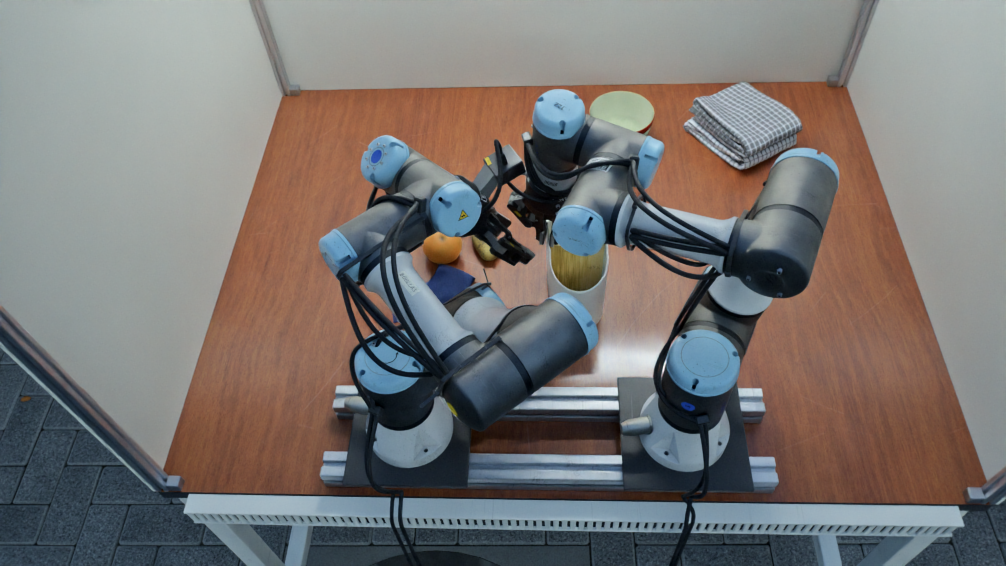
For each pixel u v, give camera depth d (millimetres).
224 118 1410
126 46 1082
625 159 891
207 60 1339
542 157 974
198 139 1305
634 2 1516
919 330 1265
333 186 1535
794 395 1206
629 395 1169
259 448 1199
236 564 1923
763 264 787
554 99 930
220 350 1313
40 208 899
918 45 1313
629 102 1570
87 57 990
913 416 1174
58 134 932
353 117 1657
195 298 1295
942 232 1234
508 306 1337
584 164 946
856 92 1582
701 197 1466
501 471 1113
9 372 2301
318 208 1501
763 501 1107
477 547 1917
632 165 875
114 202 1053
